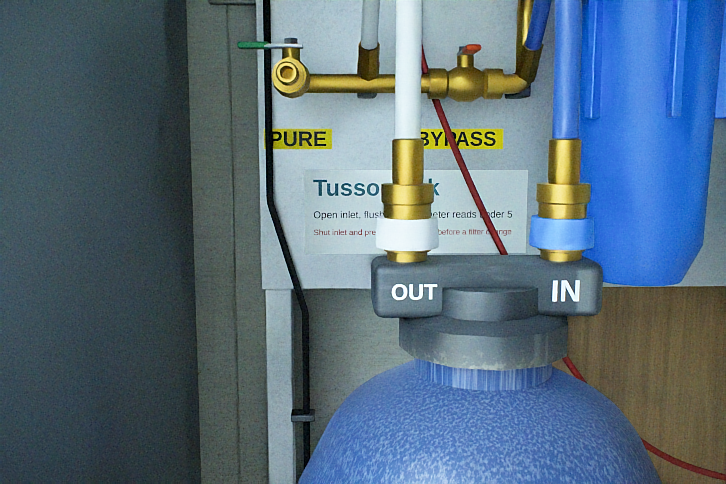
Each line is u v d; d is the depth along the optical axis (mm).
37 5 371
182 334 714
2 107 332
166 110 652
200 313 790
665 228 549
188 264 745
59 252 399
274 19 640
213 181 772
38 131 372
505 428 338
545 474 323
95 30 460
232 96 761
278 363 686
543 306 372
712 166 671
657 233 550
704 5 527
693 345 814
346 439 366
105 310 477
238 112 763
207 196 774
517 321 360
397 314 370
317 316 795
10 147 340
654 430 826
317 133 654
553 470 325
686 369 818
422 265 369
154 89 609
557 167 373
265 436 811
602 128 556
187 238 740
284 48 556
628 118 543
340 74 606
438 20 645
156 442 610
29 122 361
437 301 369
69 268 414
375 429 356
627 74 539
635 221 551
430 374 371
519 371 358
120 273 511
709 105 547
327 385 806
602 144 558
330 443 378
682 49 520
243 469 816
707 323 811
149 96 593
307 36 643
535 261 375
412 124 368
